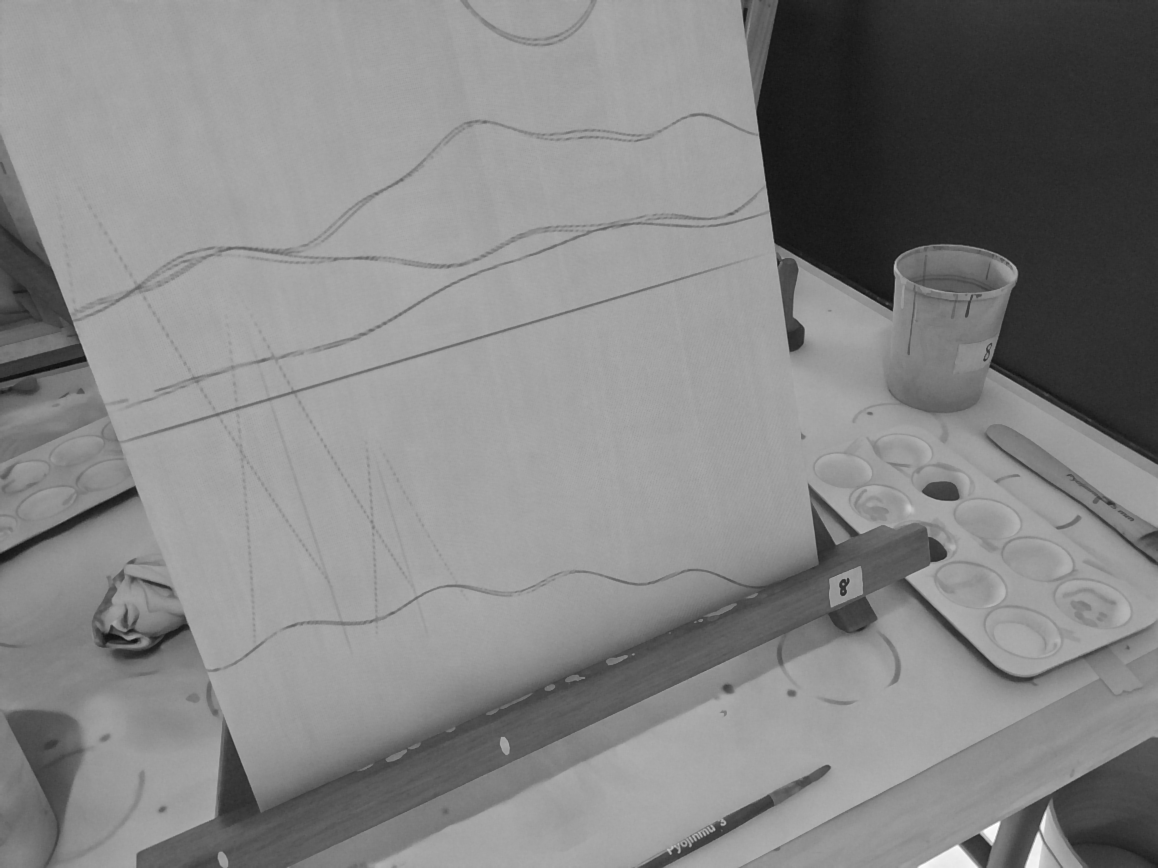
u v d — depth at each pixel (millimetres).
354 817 407
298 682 402
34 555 677
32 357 795
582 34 396
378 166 372
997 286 740
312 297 372
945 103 2005
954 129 2004
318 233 368
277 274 364
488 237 397
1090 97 1694
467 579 425
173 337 353
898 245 2268
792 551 503
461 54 377
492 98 386
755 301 460
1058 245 1850
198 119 342
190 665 580
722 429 468
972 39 1893
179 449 362
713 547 480
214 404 364
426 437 403
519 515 430
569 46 395
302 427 380
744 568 492
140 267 344
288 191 360
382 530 404
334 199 368
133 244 341
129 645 568
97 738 538
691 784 490
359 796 406
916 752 498
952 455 686
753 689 538
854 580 502
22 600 638
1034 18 1751
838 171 2390
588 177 410
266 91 350
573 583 450
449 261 392
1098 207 1745
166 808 497
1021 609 560
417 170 379
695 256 441
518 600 439
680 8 412
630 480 451
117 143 333
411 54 369
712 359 457
